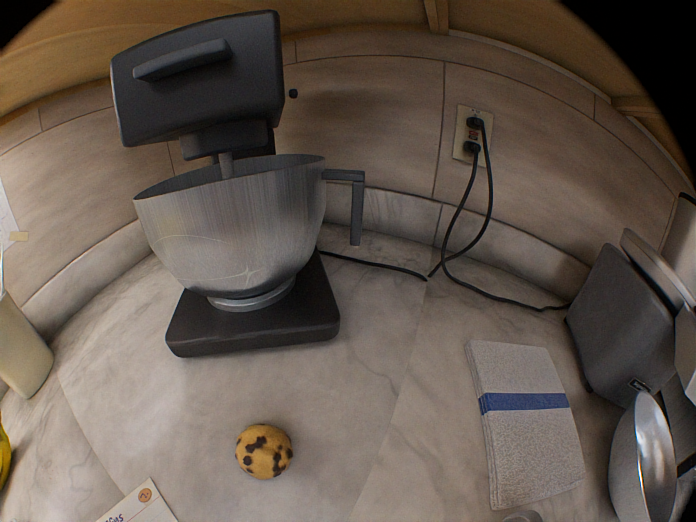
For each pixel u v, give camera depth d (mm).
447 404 211
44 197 212
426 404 214
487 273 381
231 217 153
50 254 274
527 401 181
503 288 347
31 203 190
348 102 322
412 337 277
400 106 288
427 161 345
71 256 322
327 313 260
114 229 398
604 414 145
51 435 176
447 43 141
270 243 182
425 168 357
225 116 110
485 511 130
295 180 158
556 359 228
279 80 94
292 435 203
